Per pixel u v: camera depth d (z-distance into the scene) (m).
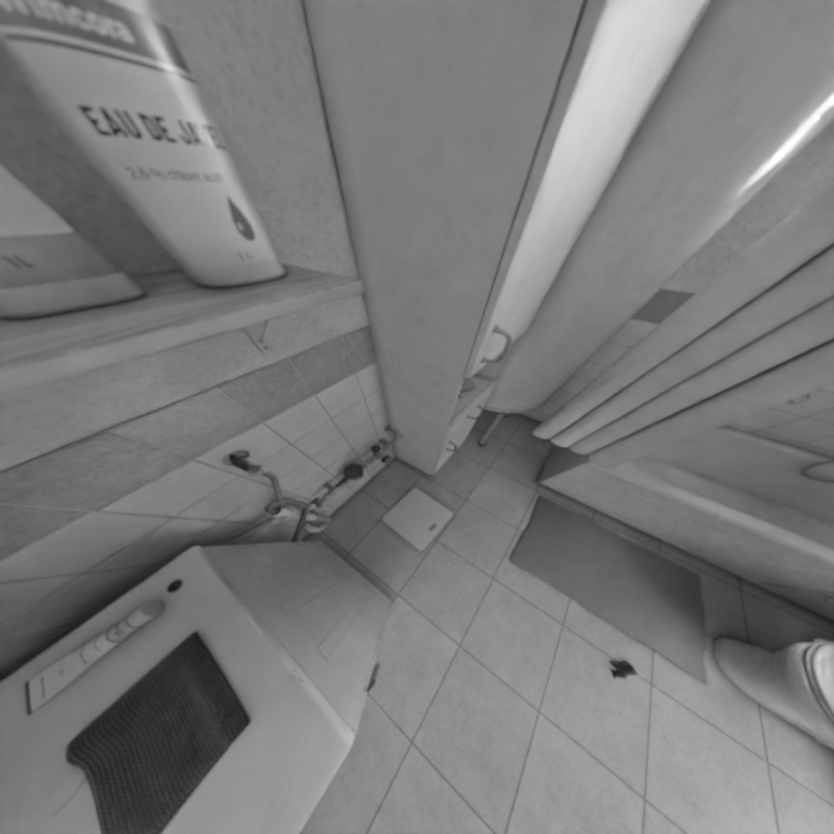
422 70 0.220
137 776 0.290
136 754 0.301
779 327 0.380
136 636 0.383
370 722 0.764
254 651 0.373
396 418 0.980
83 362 0.138
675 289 0.856
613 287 0.586
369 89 0.249
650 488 0.889
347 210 0.370
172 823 0.271
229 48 0.215
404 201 0.316
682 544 1.080
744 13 0.287
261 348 0.406
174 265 0.272
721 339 0.420
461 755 0.722
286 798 0.283
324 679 0.382
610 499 1.109
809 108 0.345
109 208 0.219
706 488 1.257
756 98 0.333
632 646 0.905
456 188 0.275
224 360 0.377
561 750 0.731
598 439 0.763
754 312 0.375
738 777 0.702
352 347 0.578
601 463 0.813
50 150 0.184
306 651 0.414
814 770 0.713
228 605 0.414
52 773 0.292
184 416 0.377
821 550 0.726
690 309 0.414
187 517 0.510
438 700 0.800
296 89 0.260
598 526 1.228
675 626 0.946
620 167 0.419
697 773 0.706
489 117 0.220
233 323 0.185
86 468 0.321
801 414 0.935
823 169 0.563
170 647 0.375
